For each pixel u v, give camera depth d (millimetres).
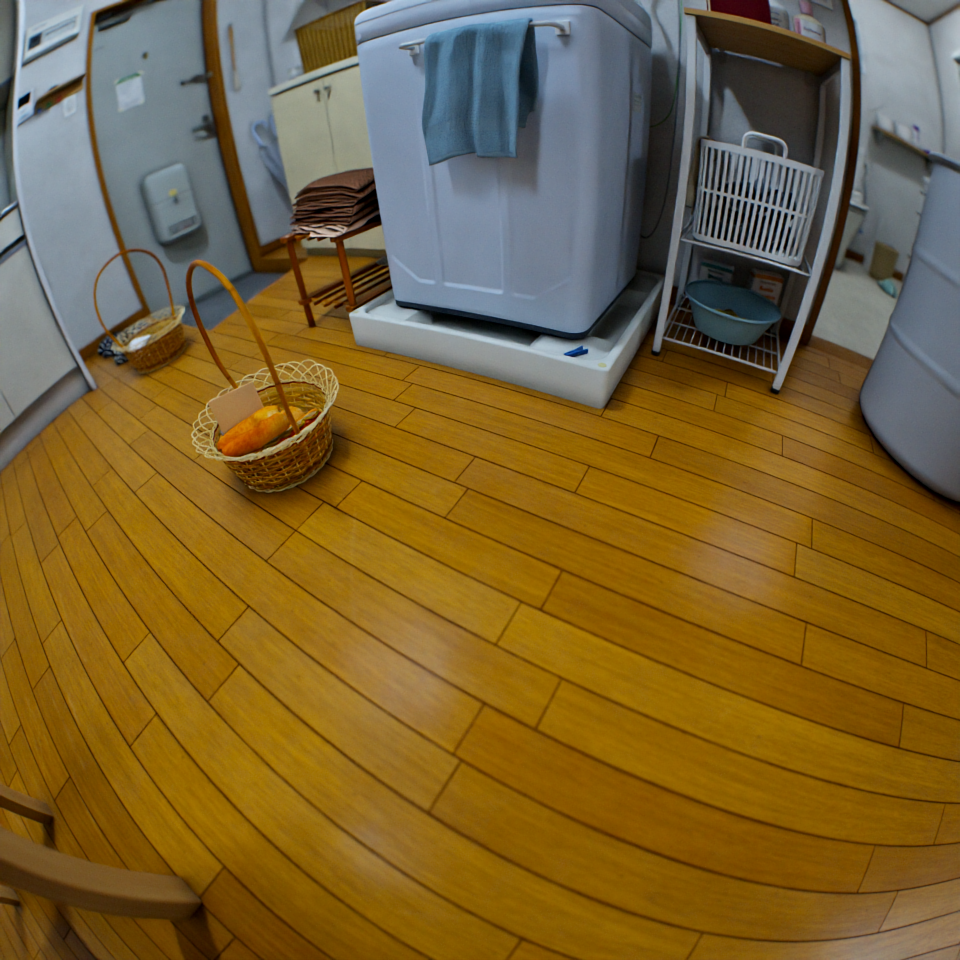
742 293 1054
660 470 766
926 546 580
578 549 658
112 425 1022
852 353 1089
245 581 641
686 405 902
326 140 1447
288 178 1679
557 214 762
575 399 920
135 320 1637
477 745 465
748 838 344
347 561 664
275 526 721
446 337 992
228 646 559
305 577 645
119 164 1241
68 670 501
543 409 909
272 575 648
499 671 531
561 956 280
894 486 694
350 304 1137
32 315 893
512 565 645
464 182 804
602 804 405
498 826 397
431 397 963
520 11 482
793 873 293
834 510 668
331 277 1662
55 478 874
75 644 538
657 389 948
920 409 625
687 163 701
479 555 661
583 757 446
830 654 487
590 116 600
